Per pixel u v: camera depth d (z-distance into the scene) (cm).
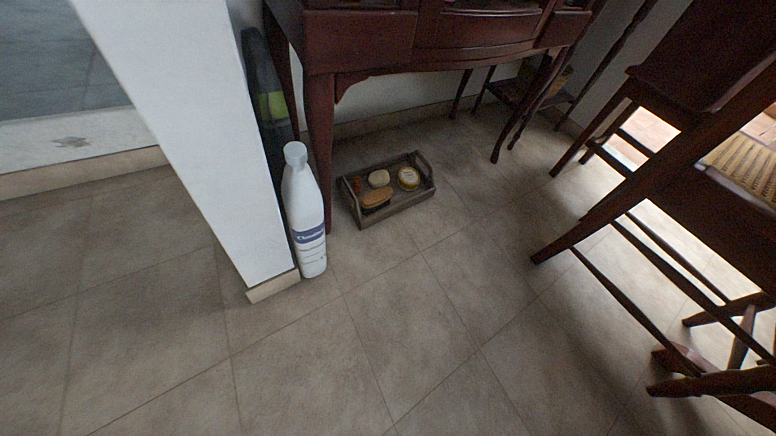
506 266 84.1
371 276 73.7
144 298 60.4
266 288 62.1
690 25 69.1
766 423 58.2
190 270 65.9
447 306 72.4
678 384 61.7
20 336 52.5
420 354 63.8
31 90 67.8
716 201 48.1
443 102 127.1
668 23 102.0
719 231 48.8
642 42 109.7
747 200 44.9
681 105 75.9
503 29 57.6
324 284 69.9
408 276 75.8
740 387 52.1
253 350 58.1
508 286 79.8
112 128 70.8
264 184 41.3
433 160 109.9
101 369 51.7
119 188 76.0
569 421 60.9
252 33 49.7
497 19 54.5
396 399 57.5
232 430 49.8
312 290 68.4
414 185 92.3
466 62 58.6
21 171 66.1
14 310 54.8
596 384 67.1
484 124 135.1
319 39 38.9
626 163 136.7
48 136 64.9
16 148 63.3
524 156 124.0
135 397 50.2
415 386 59.6
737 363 56.9
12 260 60.2
